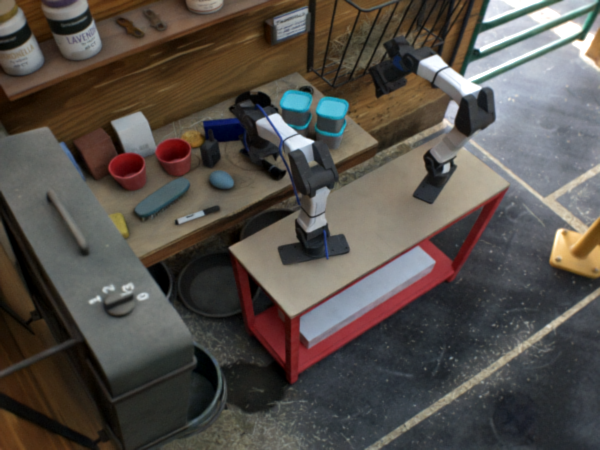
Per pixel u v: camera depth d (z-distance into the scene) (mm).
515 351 2356
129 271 774
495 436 2153
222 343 2374
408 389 2264
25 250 859
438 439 2149
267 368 2313
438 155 1715
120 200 1751
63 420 1018
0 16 1194
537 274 2567
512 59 3428
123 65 1635
